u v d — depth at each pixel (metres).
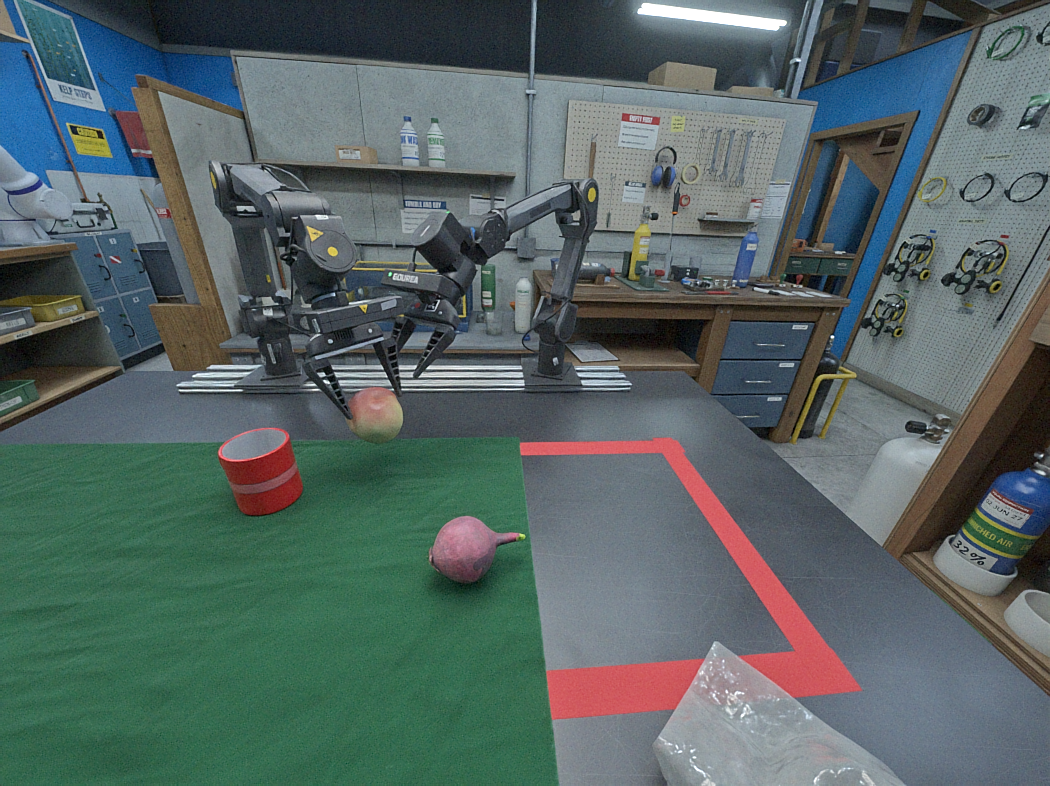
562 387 0.911
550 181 2.087
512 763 0.298
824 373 2.151
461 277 0.620
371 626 0.391
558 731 0.319
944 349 2.619
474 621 0.401
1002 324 2.309
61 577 0.420
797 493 0.612
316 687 0.339
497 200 2.099
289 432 0.705
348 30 3.742
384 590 0.428
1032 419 0.928
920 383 2.772
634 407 0.857
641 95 1.957
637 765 0.301
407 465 0.632
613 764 0.301
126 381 0.860
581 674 0.359
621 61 4.082
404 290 0.590
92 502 0.524
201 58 3.595
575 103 1.921
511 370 0.979
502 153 2.005
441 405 0.825
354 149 1.800
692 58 4.137
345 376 0.891
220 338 1.719
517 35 3.901
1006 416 0.861
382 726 0.316
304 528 0.502
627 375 1.021
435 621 0.399
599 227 2.194
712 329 1.898
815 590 0.452
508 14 3.822
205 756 0.292
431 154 1.856
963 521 1.076
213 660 0.354
